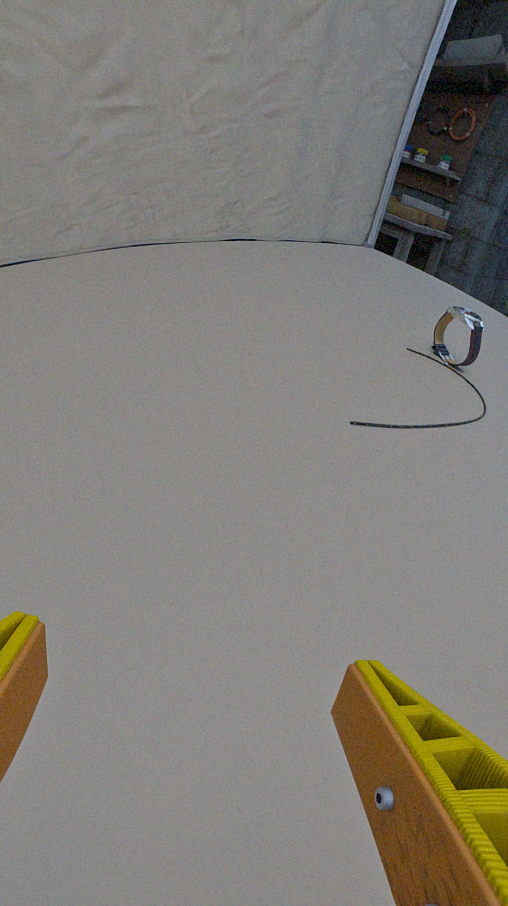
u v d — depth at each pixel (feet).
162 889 0.413
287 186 2.947
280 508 0.985
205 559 0.834
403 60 2.920
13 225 1.792
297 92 2.420
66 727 0.520
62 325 1.435
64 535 0.790
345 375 1.572
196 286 1.982
